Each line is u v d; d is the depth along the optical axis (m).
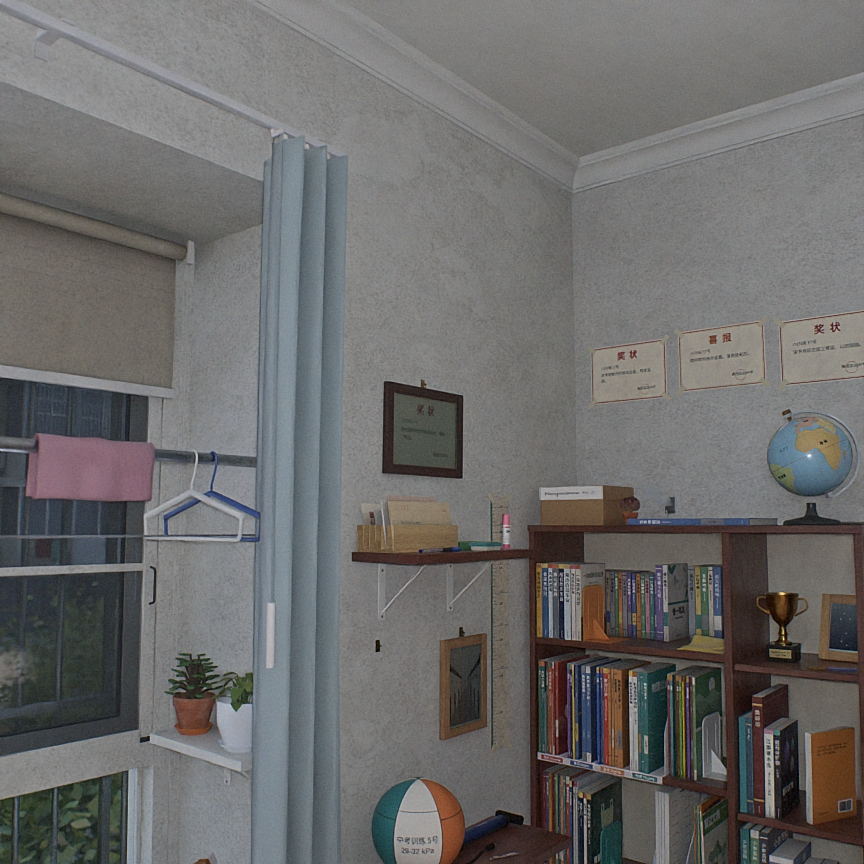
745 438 2.362
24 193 1.814
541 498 2.433
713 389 2.434
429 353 2.160
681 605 2.363
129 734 1.960
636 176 2.650
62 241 1.881
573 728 2.286
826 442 1.964
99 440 1.554
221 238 2.117
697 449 2.451
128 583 2.061
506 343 2.439
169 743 1.835
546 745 2.342
